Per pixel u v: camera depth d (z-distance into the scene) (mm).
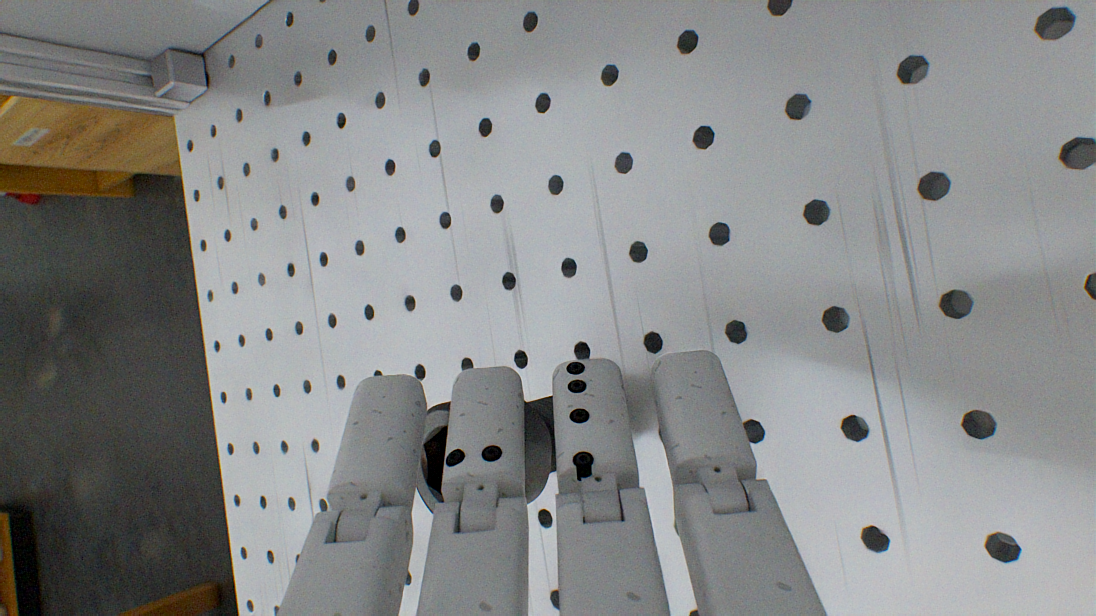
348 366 295
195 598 1916
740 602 95
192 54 350
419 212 262
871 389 167
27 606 2901
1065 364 144
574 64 215
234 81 339
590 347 217
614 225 209
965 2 151
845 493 172
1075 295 142
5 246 2963
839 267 170
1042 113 144
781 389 181
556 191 226
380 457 127
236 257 347
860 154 166
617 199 208
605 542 107
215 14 320
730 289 188
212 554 1976
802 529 180
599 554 105
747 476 124
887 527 167
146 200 2109
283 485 332
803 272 176
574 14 214
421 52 257
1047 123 144
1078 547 145
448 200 253
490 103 237
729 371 189
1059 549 147
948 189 166
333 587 104
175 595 1914
